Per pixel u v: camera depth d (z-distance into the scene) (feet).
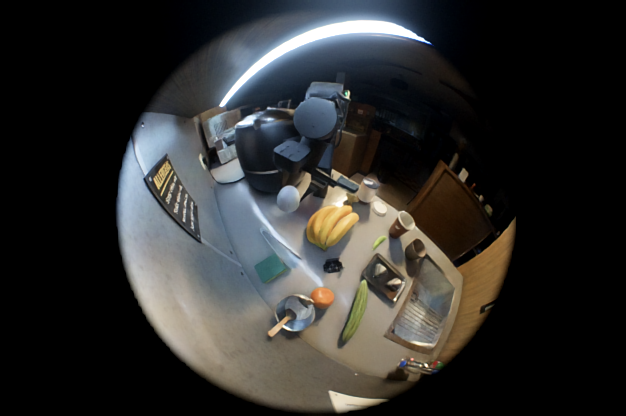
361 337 0.588
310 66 6.269
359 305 0.724
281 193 0.868
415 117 12.766
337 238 0.981
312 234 1.097
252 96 12.263
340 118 1.157
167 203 0.226
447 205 2.668
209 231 0.685
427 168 12.459
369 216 1.479
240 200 1.508
